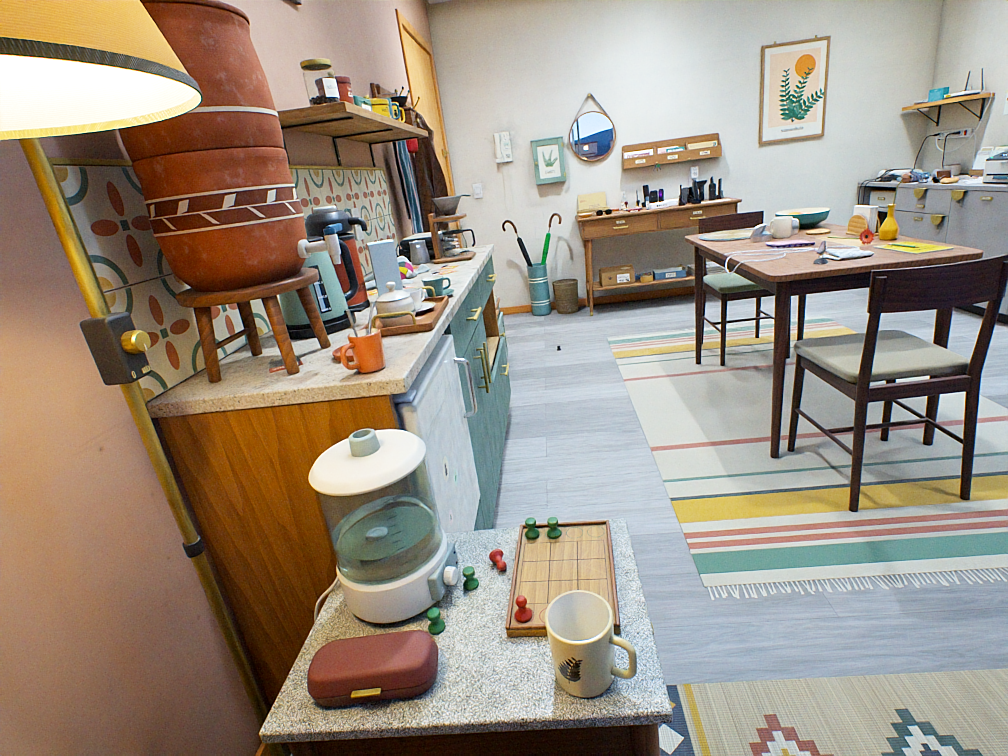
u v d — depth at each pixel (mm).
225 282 915
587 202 4425
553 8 3979
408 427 975
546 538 888
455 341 1450
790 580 1490
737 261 2102
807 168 4279
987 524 1597
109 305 876
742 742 1101
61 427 781
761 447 2161
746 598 1456
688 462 2125
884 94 4073
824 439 2158
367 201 2200
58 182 805
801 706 1156
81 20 292
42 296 773
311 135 1746
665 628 1397
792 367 2879
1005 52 3388
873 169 4259
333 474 707
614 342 3663
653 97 4154
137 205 957
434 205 3134
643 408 2636
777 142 4224
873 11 3893
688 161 4302
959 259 1742
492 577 836
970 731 1066
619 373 3124
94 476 827
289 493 991
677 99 4151
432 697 654
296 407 927
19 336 734
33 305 758
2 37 257
